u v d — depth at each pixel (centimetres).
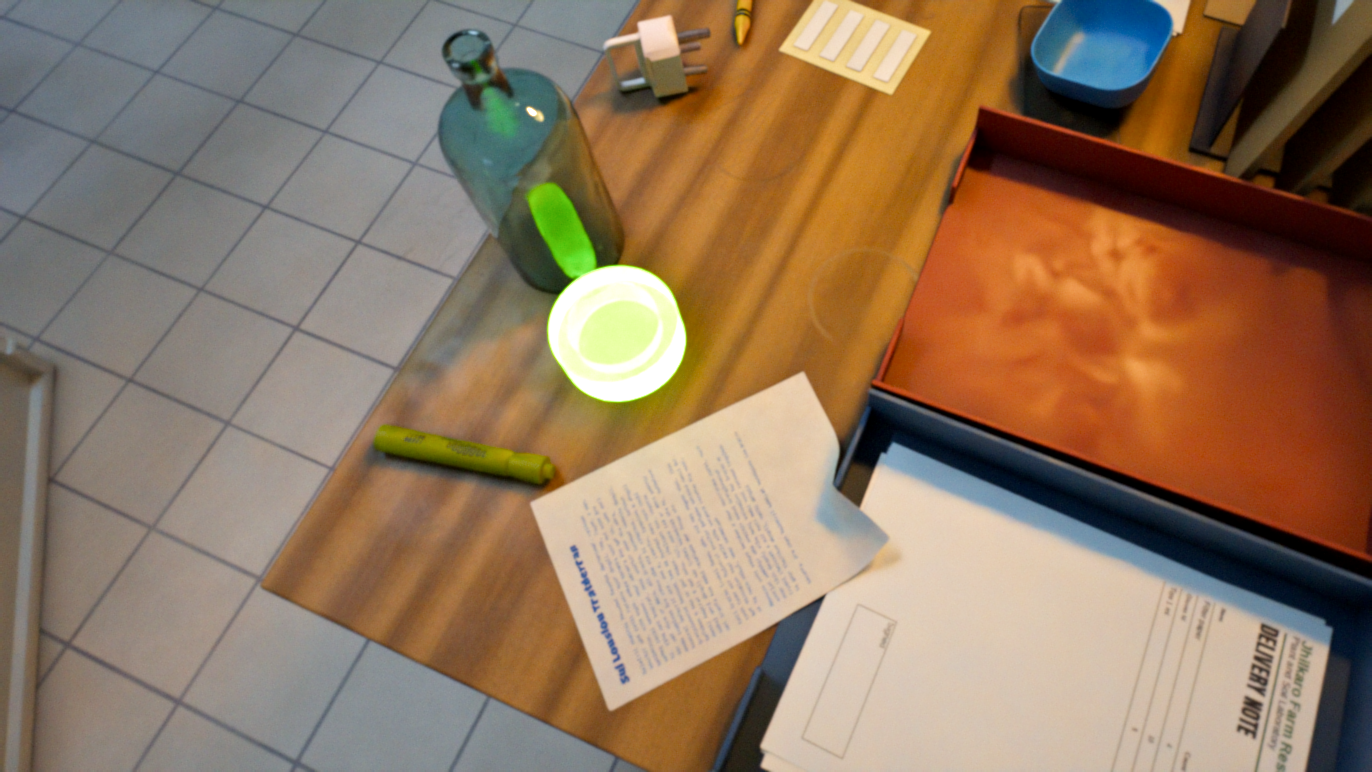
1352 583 57.3
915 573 62.1
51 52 198.4
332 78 193.2
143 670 140.5
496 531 64.8
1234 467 65.2
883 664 59.5
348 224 176.5
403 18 200.4
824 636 60.4
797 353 70.5
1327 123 70.0
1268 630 59.9
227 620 143.6
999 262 73.2
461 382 70.1
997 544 62.8
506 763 133.5
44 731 136.9
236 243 175.3
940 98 81.3
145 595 145.6
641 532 64.5
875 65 83.1
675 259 74.5
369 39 197.8
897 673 59.2
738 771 57.2
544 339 71.6
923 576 62.0
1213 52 82.9
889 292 72.7
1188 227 74.3
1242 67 74.5
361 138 185.8
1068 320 70.8
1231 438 66.2
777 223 75.9
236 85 192.9
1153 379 68.4
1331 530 63.0
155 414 159.6
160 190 181.1
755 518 64.7
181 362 164.0
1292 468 65.1
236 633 142.7
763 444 67.2
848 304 72.3
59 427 158.9
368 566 63.9
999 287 72.2
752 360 70.3
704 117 81.0
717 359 70.4
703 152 79.3
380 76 193.0
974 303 71.6
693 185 77.8
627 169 78.7
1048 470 61.8
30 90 193.7
